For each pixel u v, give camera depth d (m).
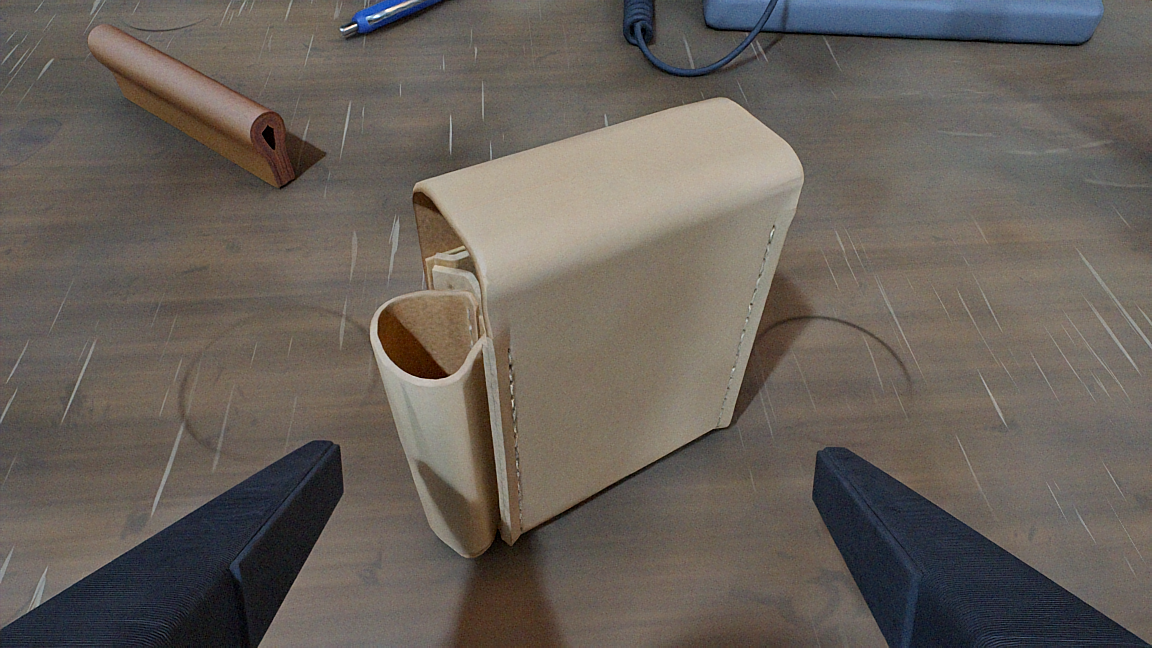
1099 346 0.253
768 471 0.219
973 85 0.354
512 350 0.141
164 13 0.377
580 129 0.324
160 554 0.092
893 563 0.098
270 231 0.279
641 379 0.176
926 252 0.280
